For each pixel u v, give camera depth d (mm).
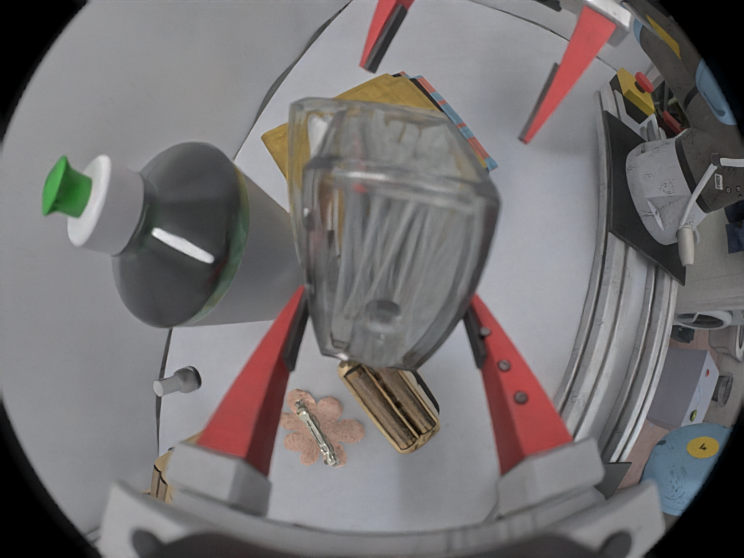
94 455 134
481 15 305
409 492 233
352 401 251
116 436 180
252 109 287
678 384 688
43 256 90
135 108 137
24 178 55
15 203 52
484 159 268
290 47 283
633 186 200
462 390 245
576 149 265
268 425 57
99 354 165
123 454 184
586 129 267
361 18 315
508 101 278
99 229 54
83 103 84
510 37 295
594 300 228
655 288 219
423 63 293
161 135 182
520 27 298
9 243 52
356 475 240
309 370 258
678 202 146
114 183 56
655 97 679
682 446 55
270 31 234
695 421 498
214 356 266
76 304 133
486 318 78
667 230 173
